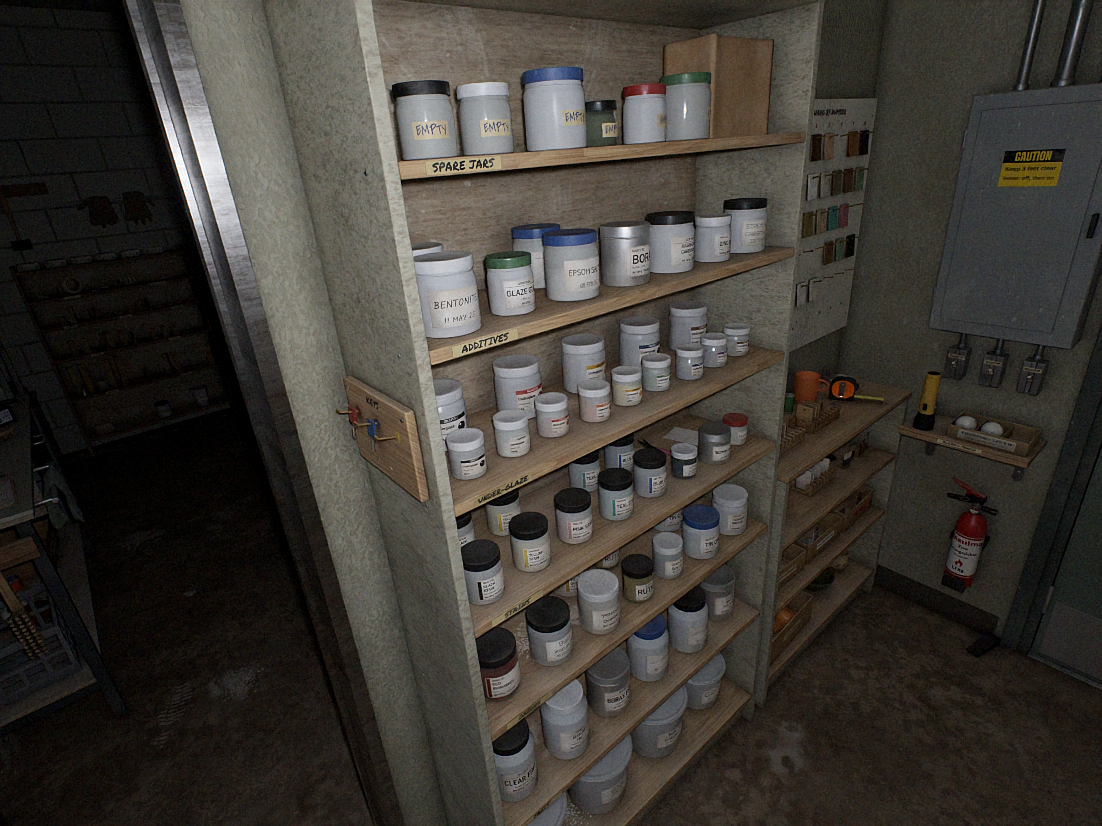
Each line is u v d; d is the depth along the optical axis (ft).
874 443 7.113
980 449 5.861
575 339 4.048
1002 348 5.964
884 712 6.207
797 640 6.665
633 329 4.251
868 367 7.112
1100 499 5.791
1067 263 5.148
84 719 6.819
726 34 4.127
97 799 5.921
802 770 5.702
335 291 2.979
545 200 3.788
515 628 4.276
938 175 5.967
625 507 3.969
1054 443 5.925
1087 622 6.201
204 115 2.504
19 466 6.593
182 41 2.391
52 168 12.164
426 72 3.078
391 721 4.179
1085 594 6.139
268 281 2.884
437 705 3.959
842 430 5.896
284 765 6.121
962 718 6.084
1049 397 5.838
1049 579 6.327
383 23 2.880
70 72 11.956
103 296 13.249
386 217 2.292
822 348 6.982
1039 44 5.110
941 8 5.539
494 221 3.586
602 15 3.554
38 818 5.784
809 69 3.788
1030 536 6.349
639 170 4.250
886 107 6.128
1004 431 6.135
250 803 5.776
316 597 3.740
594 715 4.695
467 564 3.237
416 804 4.579
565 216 3.928
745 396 4.960
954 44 5.548
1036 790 5.386
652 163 4.315
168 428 14.617
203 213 2.781
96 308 13.226
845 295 6.761
